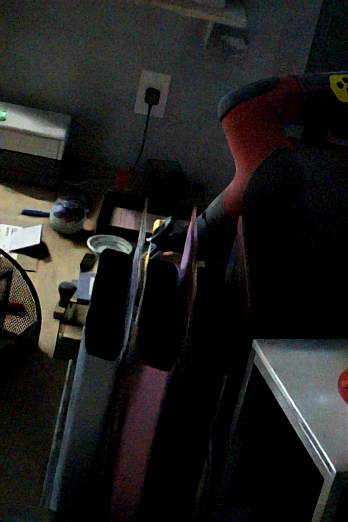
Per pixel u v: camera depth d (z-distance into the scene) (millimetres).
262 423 3040
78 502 1288
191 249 1339
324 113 1586
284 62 2586
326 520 1949
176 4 2306
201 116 2621
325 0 2542
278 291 2864
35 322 1785
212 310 1508
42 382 1729
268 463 3004
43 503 1303
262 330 2908
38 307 1794
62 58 2512
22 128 2356
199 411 1247
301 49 2584
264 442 3069
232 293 1388
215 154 2668
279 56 2577
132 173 2644
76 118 2579
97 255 2190
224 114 1494
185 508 1306
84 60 2521
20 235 2151
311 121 1589
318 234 2808
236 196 1488
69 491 1279
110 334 1518
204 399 1241
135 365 1259
